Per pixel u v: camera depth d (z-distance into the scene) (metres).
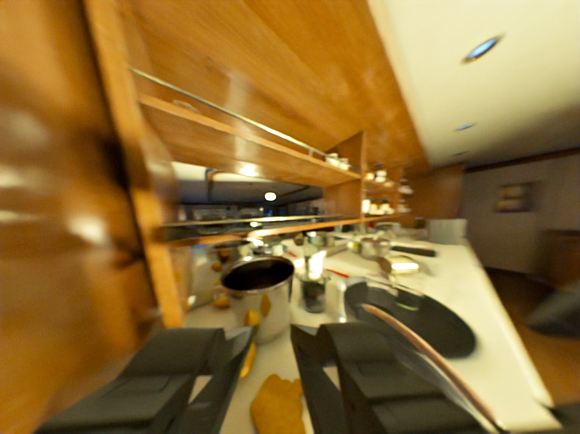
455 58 0.484
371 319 0.323
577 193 1.303
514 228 1.595
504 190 1.608
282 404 0.181
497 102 0.695
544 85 0.607
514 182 1.558
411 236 1.346
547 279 1.342
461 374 0.212
